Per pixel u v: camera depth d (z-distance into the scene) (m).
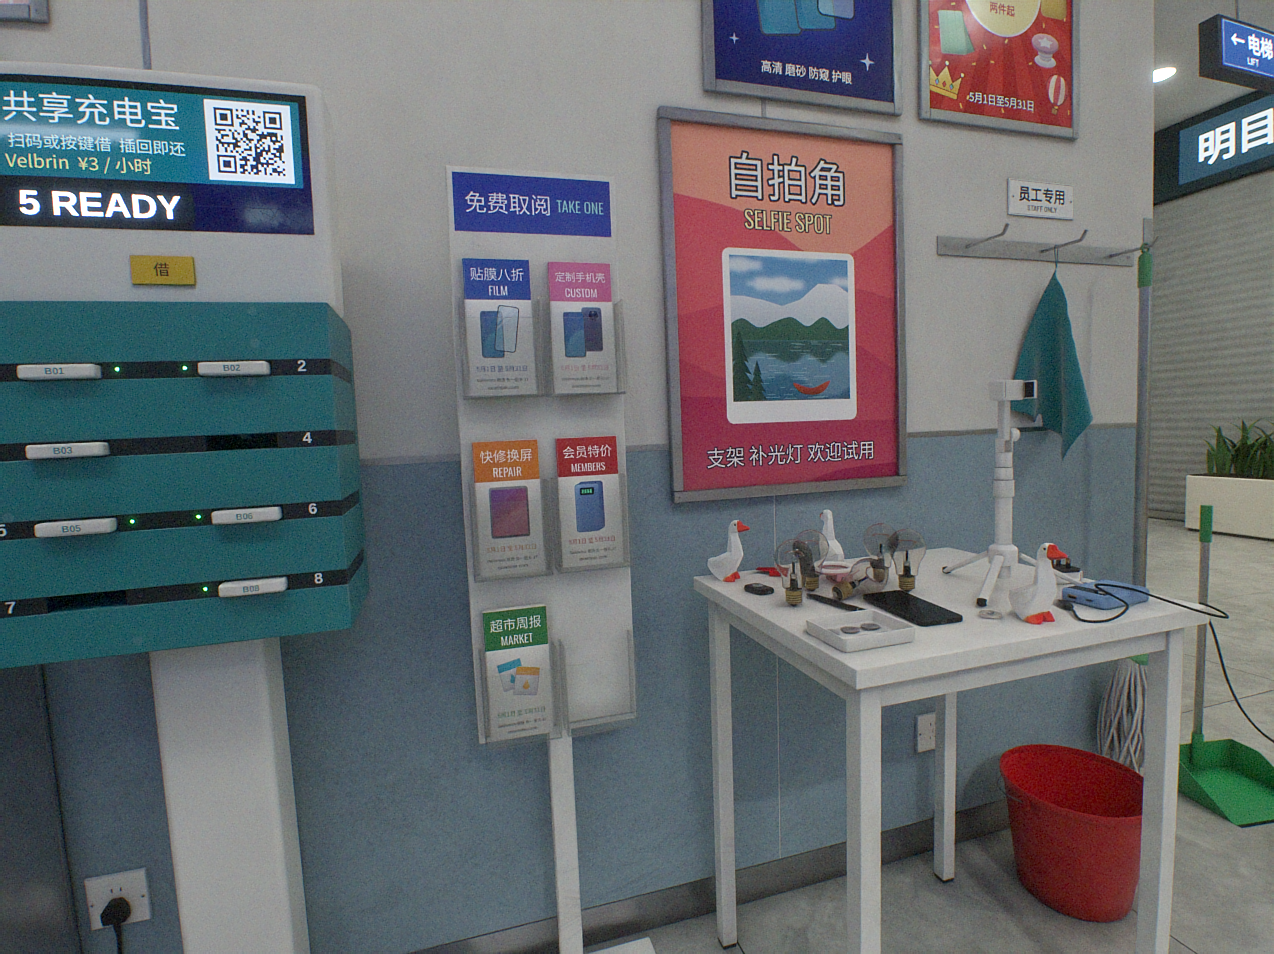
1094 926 1.233
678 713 1.263
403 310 1.067
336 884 1.097
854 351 1.316
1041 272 1.454
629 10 1.140
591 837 1.228
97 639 0.734
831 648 0.790
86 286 0.757
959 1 1.333
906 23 1.307
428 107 1.055
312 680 1.064
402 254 1.060
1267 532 4.619
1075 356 1.378
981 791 1.507
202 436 0.752
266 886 0.880
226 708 0.851
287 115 0.805
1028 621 0.850
